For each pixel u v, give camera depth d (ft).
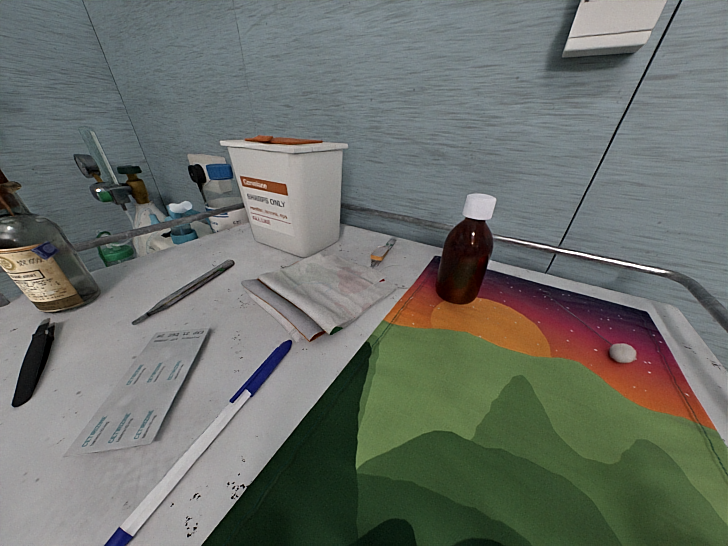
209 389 0.595
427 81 1.122
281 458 0.473
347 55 1.248
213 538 0.381
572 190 1.029
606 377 0.653
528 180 1.091
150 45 1.957
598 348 0.740
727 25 0.702
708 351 0.749
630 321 0.850
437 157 1.239
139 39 1.992
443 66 1.069
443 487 0.444
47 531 0.385
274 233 1.183
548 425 0.543
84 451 0.459
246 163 1.050
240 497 0.423
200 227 2.119
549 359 0.699
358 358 0.683
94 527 0.390
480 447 0.501
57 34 2.096
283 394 0.589
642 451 0.504
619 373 0.665
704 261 0.925
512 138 1.056
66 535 0.382
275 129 1.684
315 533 0.390
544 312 0.879
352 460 0.475
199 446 0.468
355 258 1.195
